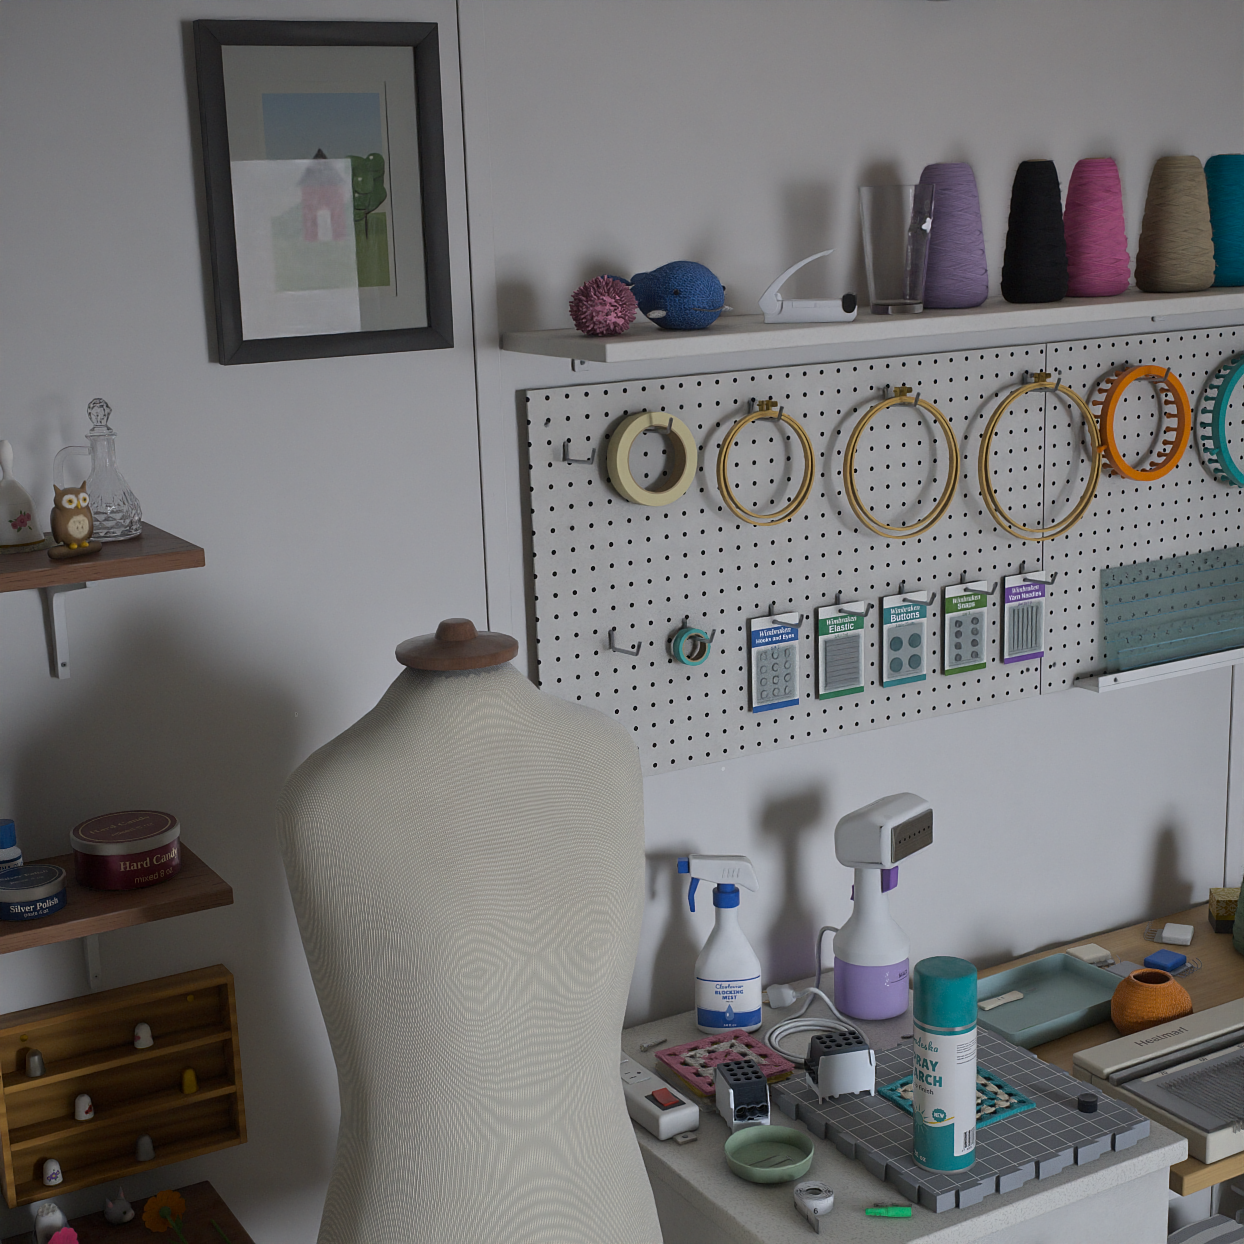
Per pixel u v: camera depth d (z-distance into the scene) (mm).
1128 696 2727
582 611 2224
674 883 2386
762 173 2263
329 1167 2213
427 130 2016
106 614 1964
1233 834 2885
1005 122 2430
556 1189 1718
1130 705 2732
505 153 2094
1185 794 2823
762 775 2425
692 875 2301
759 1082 2080
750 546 2326
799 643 2390
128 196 1899
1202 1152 2111
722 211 2245
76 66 1852
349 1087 1696
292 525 2048
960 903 2636
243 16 1924
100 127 1874
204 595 2013
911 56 2340
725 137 2229
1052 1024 2416
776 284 2114
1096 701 2697
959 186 2234
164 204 1918
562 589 2205
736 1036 2281
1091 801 2727
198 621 2015
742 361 2297
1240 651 2722
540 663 2208
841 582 2405
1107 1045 2295
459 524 2147
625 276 2196
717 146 2226
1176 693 2775
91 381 1914
